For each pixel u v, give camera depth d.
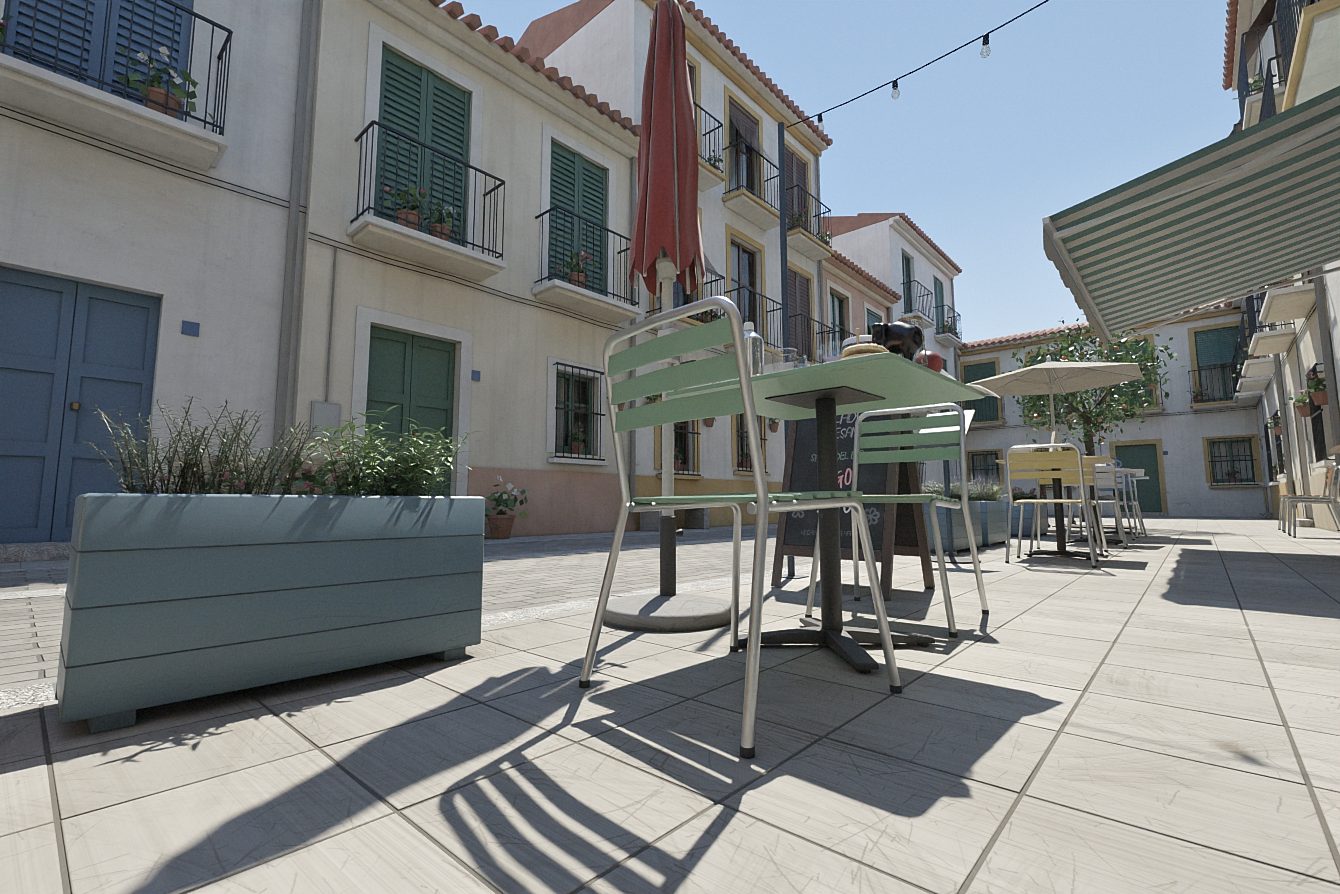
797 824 0.754
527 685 1.332
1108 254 4.777
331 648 1.332
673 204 2.138
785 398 1.752
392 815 0.776
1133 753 0.964
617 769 0.909
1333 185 4.245
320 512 1.335
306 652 1.296
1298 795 0.825
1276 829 0.739
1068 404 10.478
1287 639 1.767
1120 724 1.091
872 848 0.701
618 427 1.371
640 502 1.368
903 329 1.413
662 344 1.211
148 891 0.625
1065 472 3.898
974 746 0.993
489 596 2.640
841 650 1.525
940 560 1.854
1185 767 0.913
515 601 2.503
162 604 1.126
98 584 1.064
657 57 2.273
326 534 1.341
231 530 1.213
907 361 1.348
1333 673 1.415
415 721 1.117
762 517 1.064
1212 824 0.751
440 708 1.182
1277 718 1.120
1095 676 1.400
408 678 1.386
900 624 1.995
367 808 0.795
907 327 1.411
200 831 0.739
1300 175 4.021
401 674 1.419
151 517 1.124
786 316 3.420
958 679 1.371
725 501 1.163
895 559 4.320
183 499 1.160
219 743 1.011
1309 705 1.191
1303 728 1.070
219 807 0.797
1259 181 4.014
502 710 1.173
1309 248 5.308
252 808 0.795
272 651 1.250
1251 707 1.180
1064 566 3.815
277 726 1.088
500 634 1.854
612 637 1.808
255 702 1.220
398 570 1.452
